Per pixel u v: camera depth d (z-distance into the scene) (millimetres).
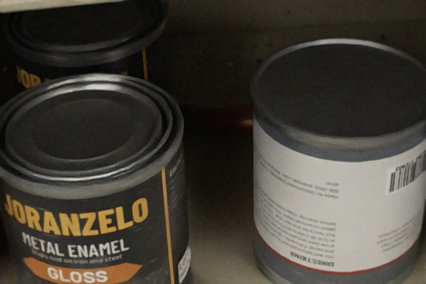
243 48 789
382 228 511
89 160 470
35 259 489
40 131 493
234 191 634
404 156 486
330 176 487
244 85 742
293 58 543
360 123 487
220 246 589
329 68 533
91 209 458
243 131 676
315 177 491
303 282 541
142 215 474
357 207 497
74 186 449
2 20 805
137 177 457
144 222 477
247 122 672
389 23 818
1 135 490
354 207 497
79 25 586
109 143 481
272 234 539
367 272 529
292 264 538
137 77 576
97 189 450
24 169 459
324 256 522
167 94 512
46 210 460
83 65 555
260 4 825
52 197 454
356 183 487
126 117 500
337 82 520
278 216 526
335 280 532
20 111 504
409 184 503
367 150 475
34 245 481
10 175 458
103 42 561
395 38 796
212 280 565
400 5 839
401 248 532
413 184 506
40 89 520
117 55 557
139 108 507
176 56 782
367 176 486
